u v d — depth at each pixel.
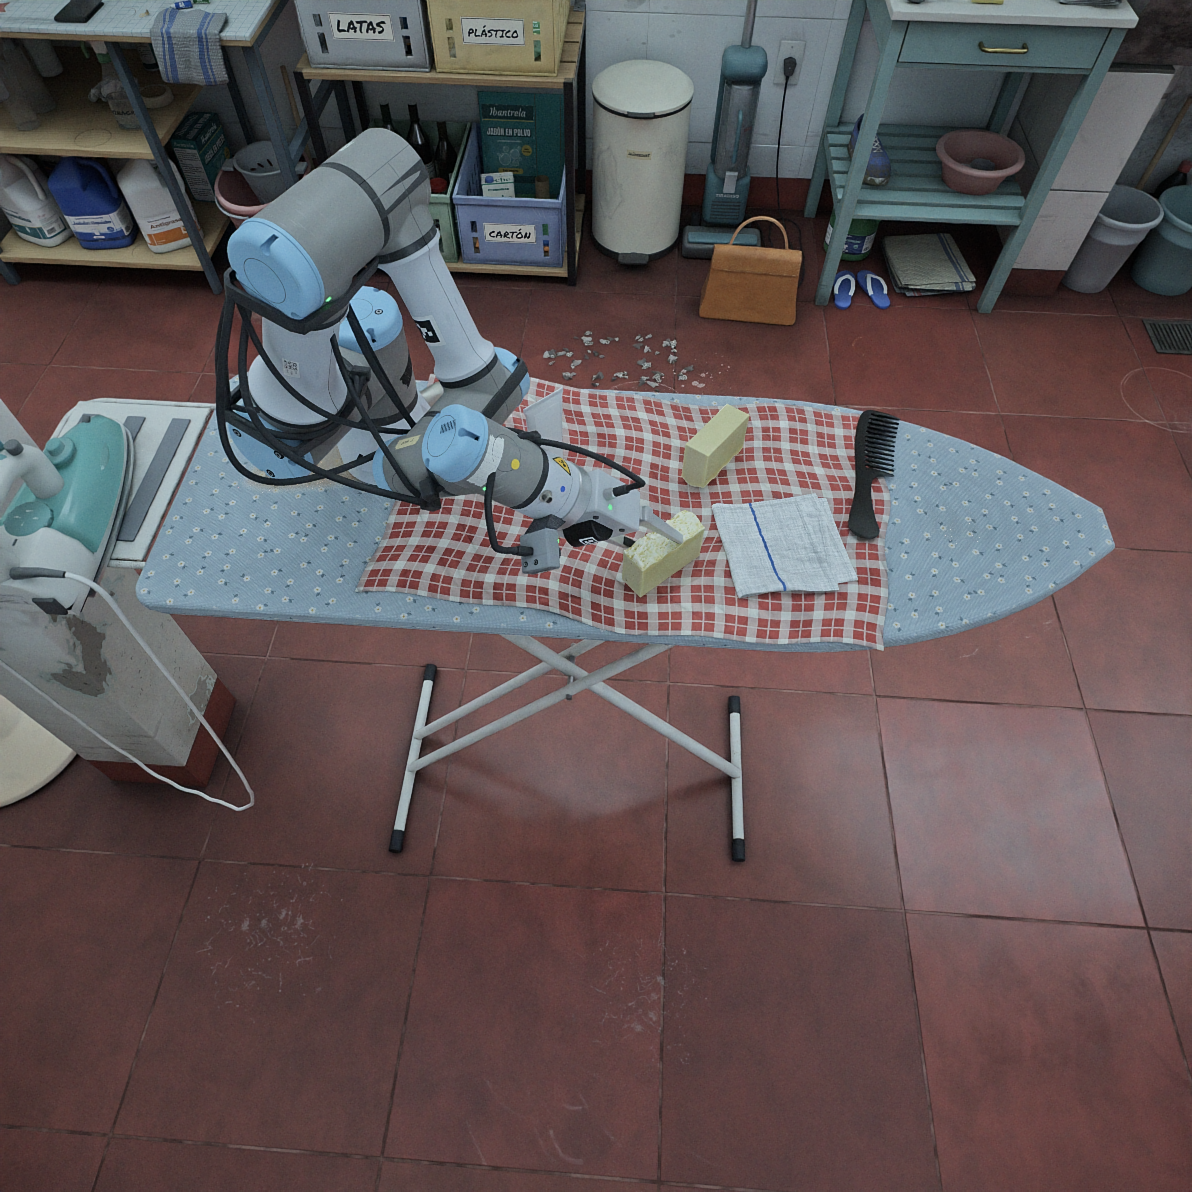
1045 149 2.326
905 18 1.890
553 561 0.748
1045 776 1.711
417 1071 1.415
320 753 1.734
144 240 2.557
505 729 1.765
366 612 0.911
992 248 2.639
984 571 0.944
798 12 2.346
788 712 1.789
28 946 1.523
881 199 2.341
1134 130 2.154
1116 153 2.205
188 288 2.587
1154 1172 1.339
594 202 2.603
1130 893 1.581
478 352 0.784
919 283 2.558
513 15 2.001
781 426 1.068
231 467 1.028
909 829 1.649
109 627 1.334
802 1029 1.452
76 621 1.252
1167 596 1.959
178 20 1.943
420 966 1.506
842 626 0.901
